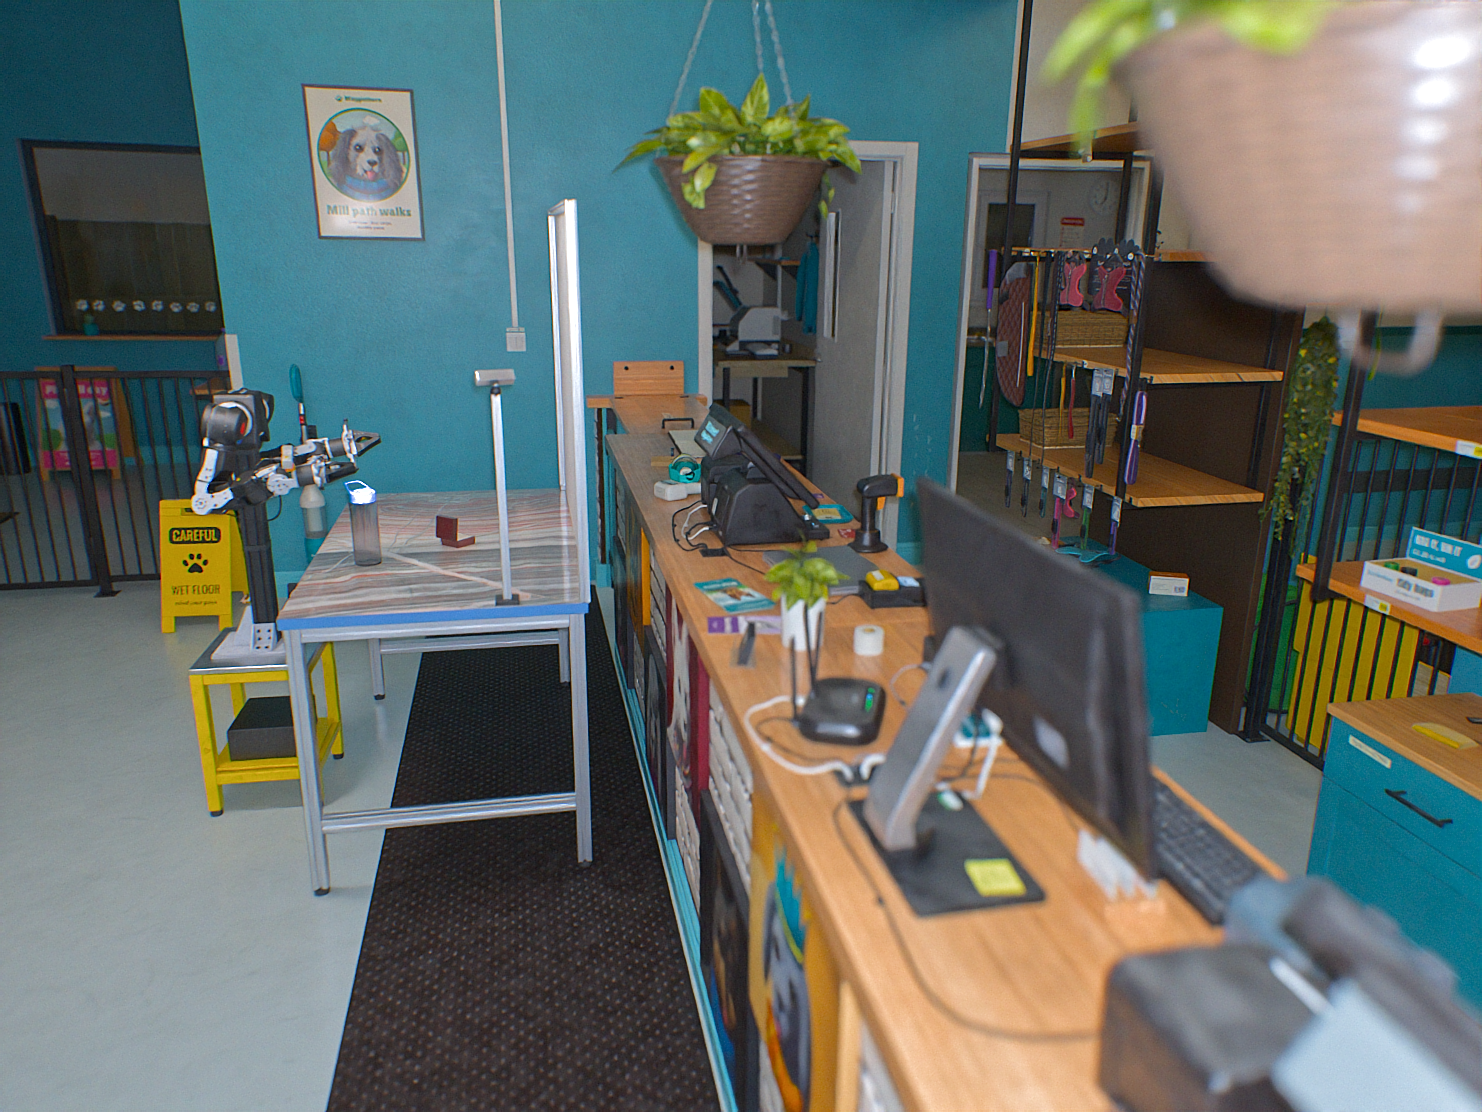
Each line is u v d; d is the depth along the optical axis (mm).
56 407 7533
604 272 5131
